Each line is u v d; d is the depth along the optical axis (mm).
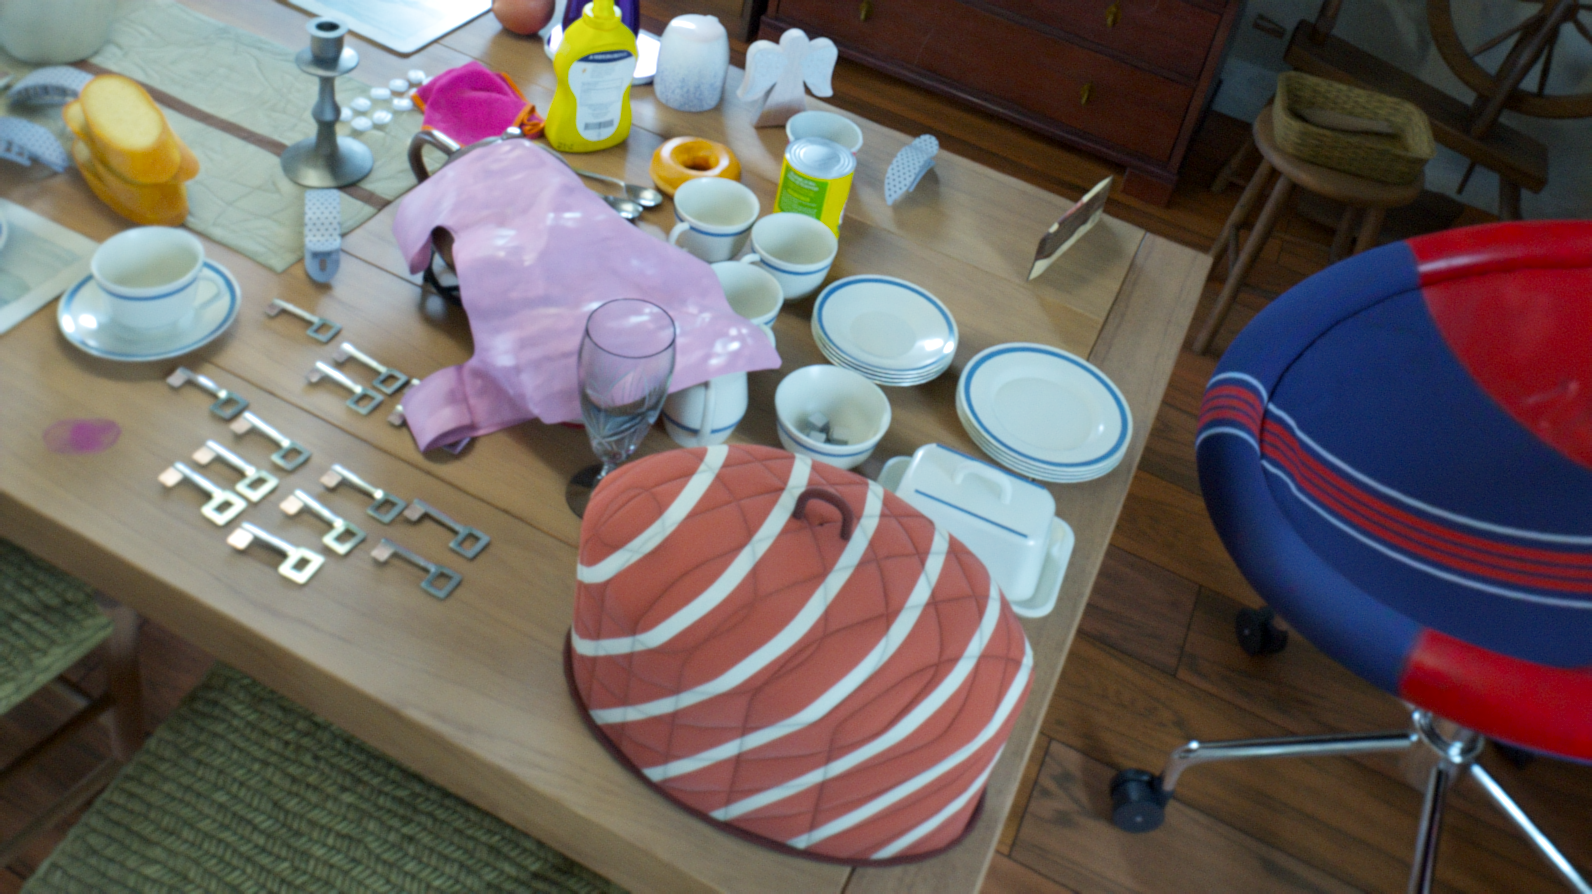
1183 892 1839
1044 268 1617
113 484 1144
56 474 1141
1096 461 1345
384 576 1122
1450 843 1976
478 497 1206
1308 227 3251
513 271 1255
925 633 940
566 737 1038
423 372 1313
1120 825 1886
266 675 1181
